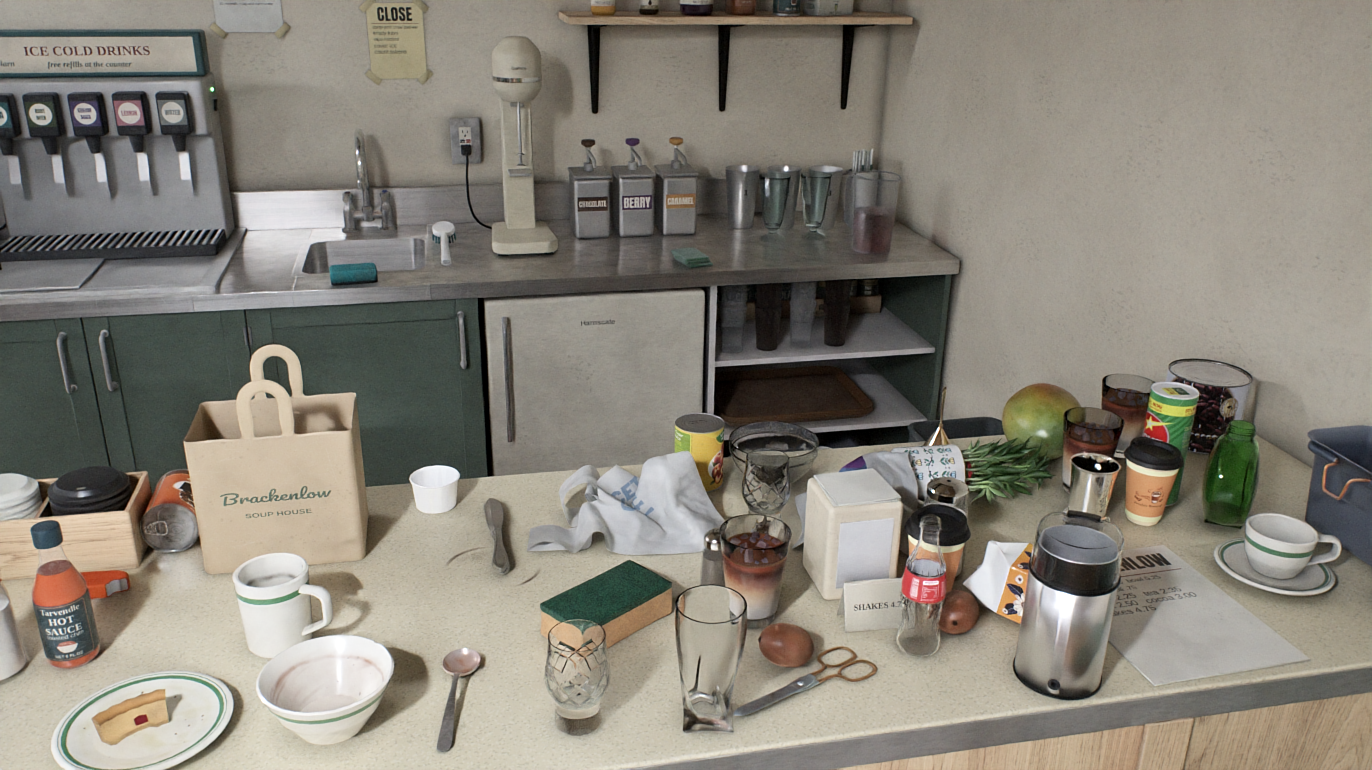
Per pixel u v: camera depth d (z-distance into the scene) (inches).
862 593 54.86
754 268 115.44
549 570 59.79
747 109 134.76
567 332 114.41
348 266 109.02
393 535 62.97
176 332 105.84
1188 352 84.85
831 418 127.97
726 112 134.35
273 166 125.64
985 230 114.74
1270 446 75.86
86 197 116.29
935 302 124.88
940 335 124.59
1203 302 82.80
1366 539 61.31
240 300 105.23
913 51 128.57
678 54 130.59
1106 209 93.90
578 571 59.75
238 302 105.26
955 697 50.37
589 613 52.82
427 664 52.02
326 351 109.88
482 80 127.00
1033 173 104.86
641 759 46.28
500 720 48.42
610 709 49.22
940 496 57.77
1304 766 55.03
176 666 51.58
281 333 108.28
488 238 124.92
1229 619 56.31
